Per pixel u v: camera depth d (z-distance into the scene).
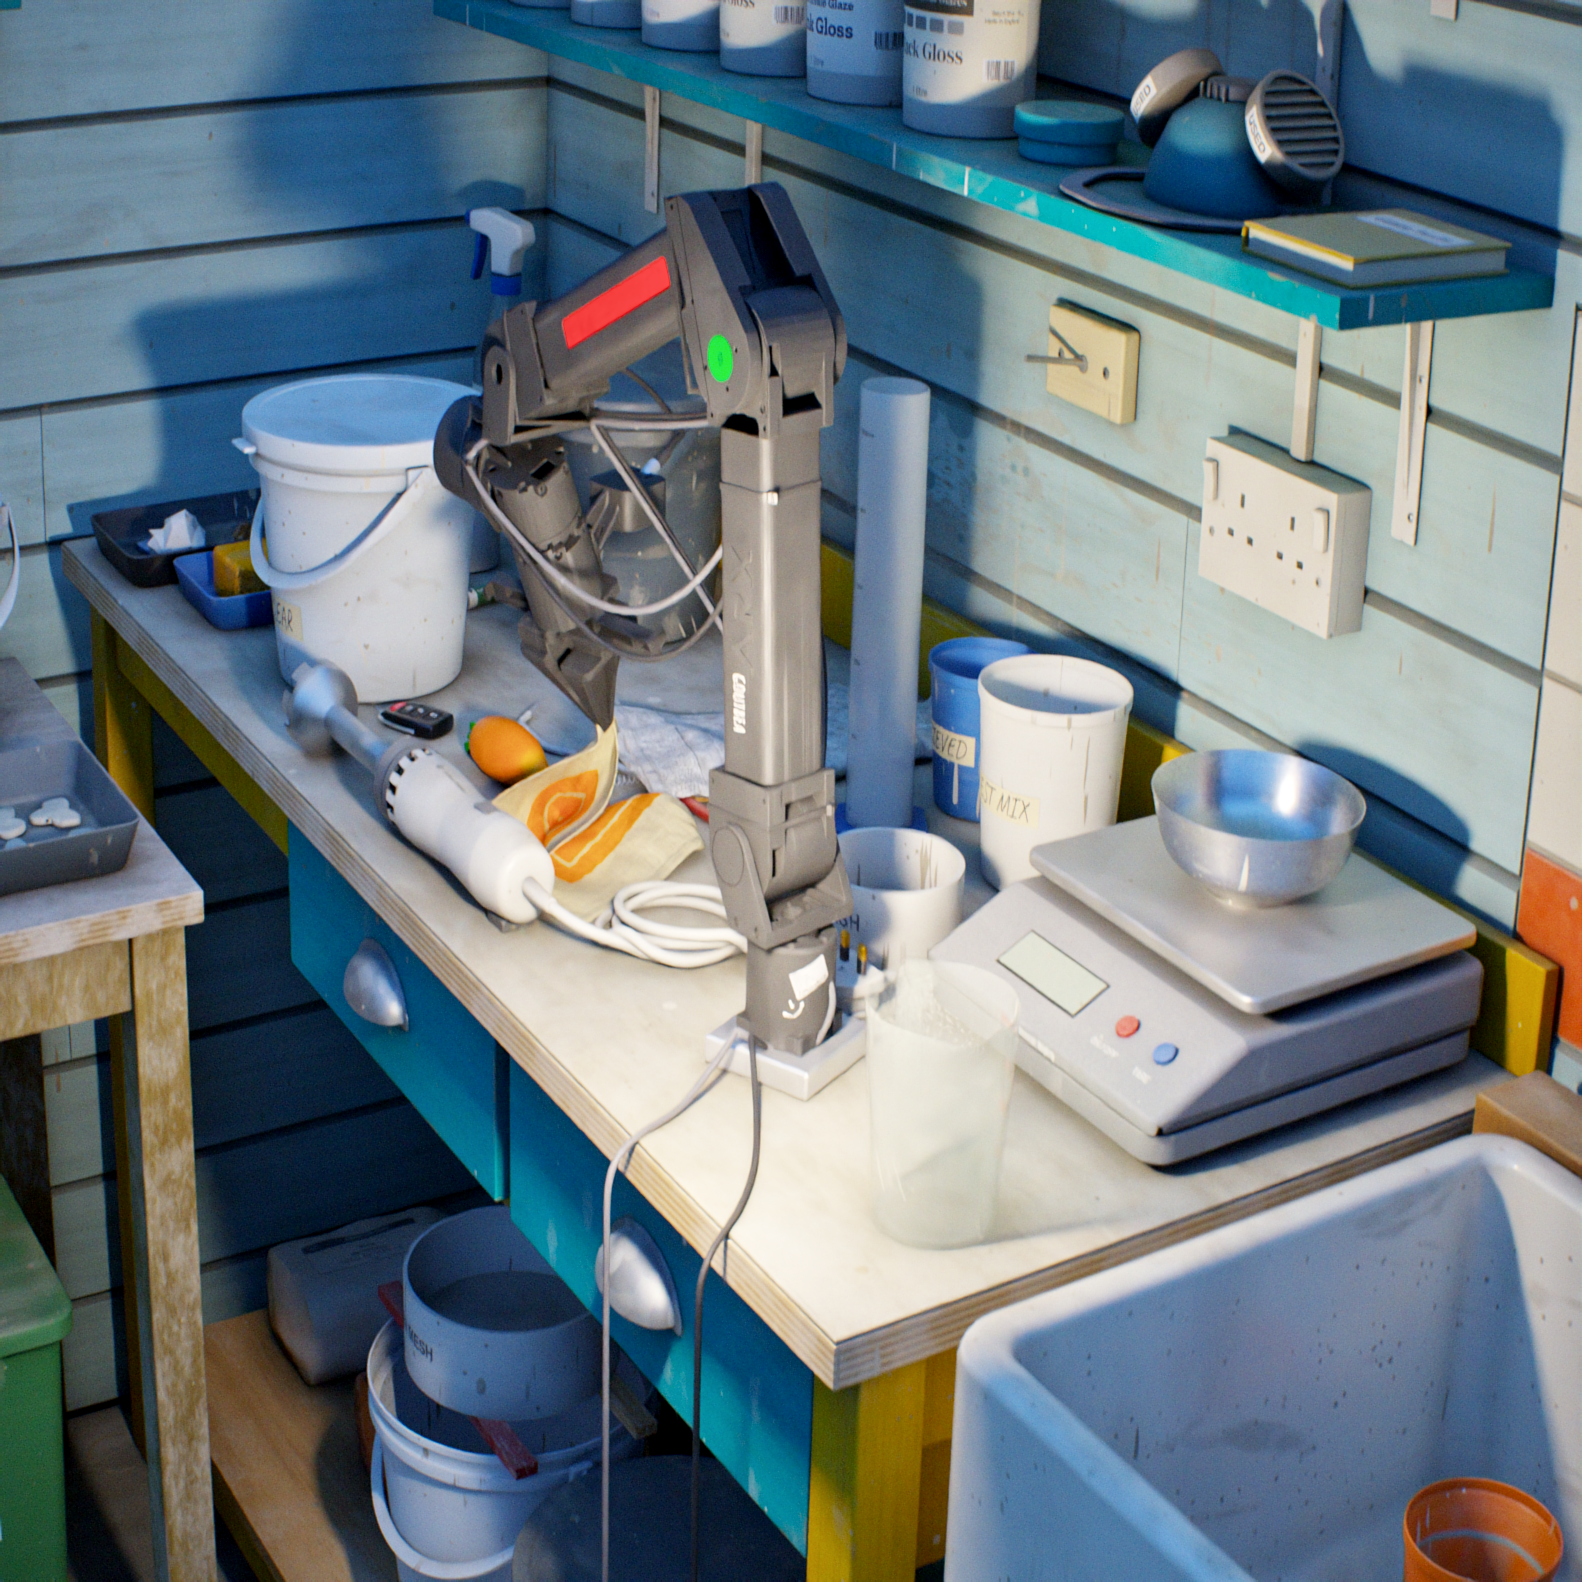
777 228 1.702
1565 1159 1.670
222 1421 2.792
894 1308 1.540
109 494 2.774
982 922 1.861
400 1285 2.506
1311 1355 1.626
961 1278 1.570
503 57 2.894
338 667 2.211
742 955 1.933
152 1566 2.800
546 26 2.499
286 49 2.756
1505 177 1.743
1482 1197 1.680
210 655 2.423
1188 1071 1.681
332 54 2.785
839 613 2.505
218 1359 2.892
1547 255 1.720
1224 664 2.063
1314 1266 1.607
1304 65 1.898
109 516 2.677
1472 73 1.756
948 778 2.158
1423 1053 1.782
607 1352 1.711
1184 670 2.106
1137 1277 1.536
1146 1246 1.628
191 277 2.763
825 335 1.687
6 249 2.645
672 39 2.383
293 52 2.761
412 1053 2.080
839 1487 1.574
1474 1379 1.713
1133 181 1.917
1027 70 2.043
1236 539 1.978
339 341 2.875
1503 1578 1.618
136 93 2.679
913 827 2.127
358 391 2.394
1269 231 1.693
